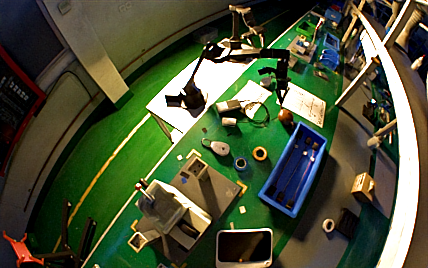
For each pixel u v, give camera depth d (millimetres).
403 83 205
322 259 431
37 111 789
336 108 772
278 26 2764
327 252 442
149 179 612
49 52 707
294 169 616
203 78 1058
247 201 573
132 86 1937
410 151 137
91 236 1063
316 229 500
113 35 1265
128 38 1469
